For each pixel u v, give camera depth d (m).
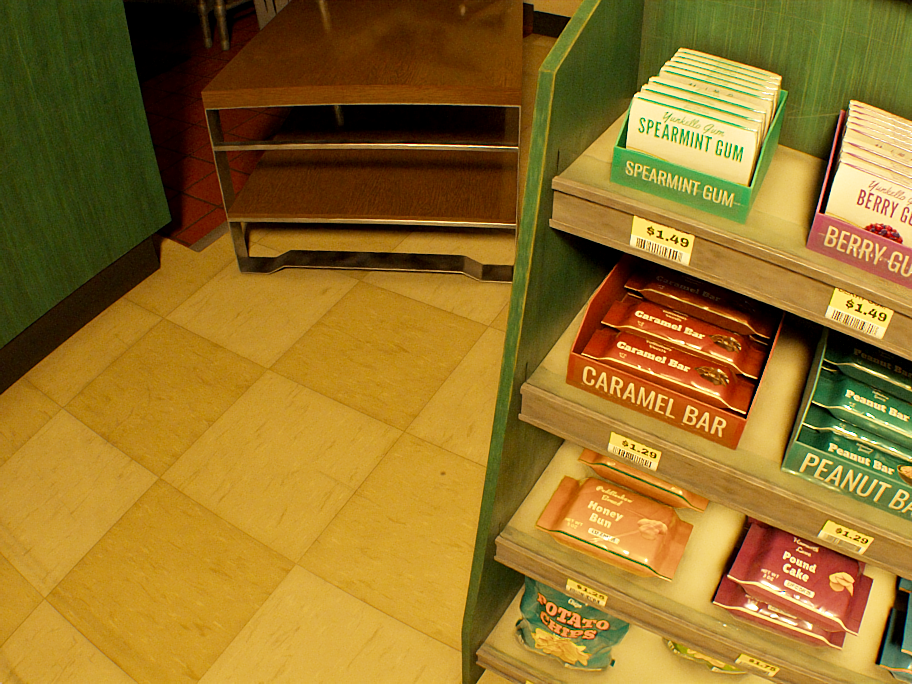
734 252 0.432
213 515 1.094
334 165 1.595
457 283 1.526
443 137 1.683
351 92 1.260
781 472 0.494
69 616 0.933
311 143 1.341
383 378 1.322
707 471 0.512
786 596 0.532
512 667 0.783
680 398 0.514
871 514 0.456
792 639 0.552
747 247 0.420
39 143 1.182
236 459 1.182
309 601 0.981
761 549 0.578
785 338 0.604
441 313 1.455
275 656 0.911
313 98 1.274
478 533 0.651
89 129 1.276
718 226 0.436
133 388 1.308
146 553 1.033
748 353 0.545
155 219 1.522
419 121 1.754
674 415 0.527
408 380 1.317
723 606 0.583
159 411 1.264
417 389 1.300
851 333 0.407
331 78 1.282
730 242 0.425
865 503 0.464
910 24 0.404
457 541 1.060
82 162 1.291
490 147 1.311
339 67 1.324
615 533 0.632
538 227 0.484
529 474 0.690
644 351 0.536
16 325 1.272
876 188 0.374
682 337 0.548
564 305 0.594
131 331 1.434
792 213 0.449
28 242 1.239
